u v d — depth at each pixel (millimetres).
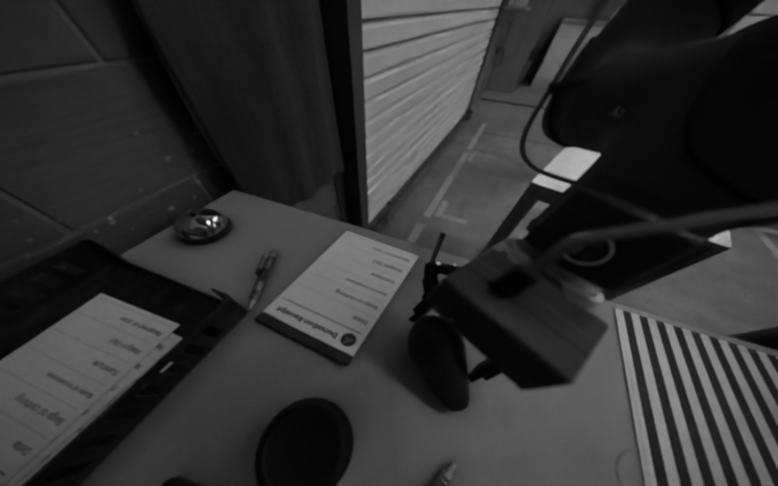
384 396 272
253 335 314
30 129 289
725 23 187
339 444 166
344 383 280
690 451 248
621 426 262
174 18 322
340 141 855
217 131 432
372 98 870
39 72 281
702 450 249
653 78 149
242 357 295
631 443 252
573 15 3637
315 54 541
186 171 461
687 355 317
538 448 246
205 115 403
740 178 114
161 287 353
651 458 243
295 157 622
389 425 254
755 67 110
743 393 288
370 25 683
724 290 1265
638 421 264
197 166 475
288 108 533
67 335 299
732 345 329
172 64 339
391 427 253
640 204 137
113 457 229
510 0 2359
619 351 318
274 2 433
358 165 914
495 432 254
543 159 2224
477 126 2723
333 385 278
